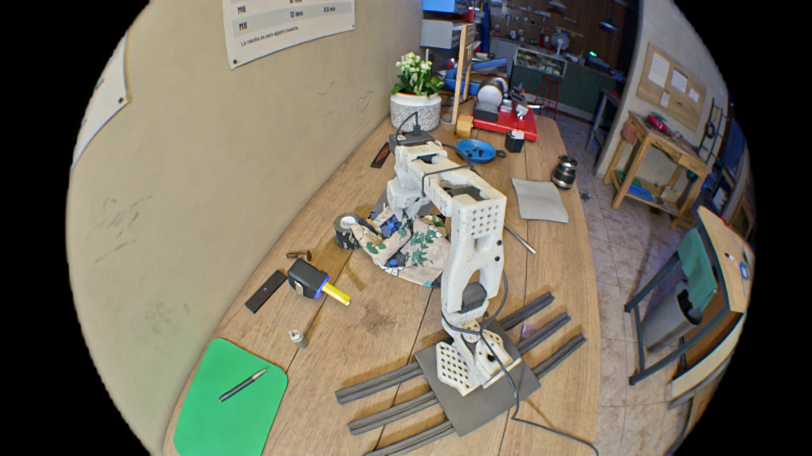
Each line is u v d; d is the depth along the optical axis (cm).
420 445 28.7
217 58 27.4
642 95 165.3
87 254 13.1
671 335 97.0
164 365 26.8
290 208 58.6
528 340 40.0
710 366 55.8
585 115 351.7
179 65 21.5
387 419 31.4
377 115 92.0
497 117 96.7
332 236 57.4
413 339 42.4
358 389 34.6
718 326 68.6
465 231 24.9
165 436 20.9
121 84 13.0
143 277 24.0
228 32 26.7
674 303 96.8
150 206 24.2
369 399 35.0
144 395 20.1
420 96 82.6
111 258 17.9
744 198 125.8
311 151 60.8
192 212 32.3
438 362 35.9
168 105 22.7
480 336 31.3
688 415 65.2
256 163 44.2
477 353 31.4
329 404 33.9
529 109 107.9
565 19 386.5
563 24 397.5
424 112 85.7
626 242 181.3
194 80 25.3
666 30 104.3
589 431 28.8
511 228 60.8
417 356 37.8
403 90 88.9
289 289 47.7
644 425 80.2
